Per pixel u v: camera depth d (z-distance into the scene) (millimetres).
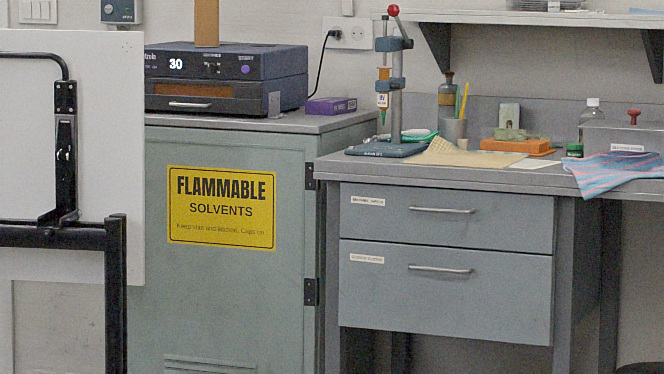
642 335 4467
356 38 4634
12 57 4048
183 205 4376
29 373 5145
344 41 4647
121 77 4029
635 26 4092
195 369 4421
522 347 4590
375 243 4043
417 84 4599
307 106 4470
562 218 3899
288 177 4261
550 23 4166
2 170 4110
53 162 4086
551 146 4225
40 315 5121
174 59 4409
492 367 4628
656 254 4426
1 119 4093
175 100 4407
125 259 4024
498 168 3926
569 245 3902
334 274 4121
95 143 4062
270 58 4357
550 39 4452
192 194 4363
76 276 4117
